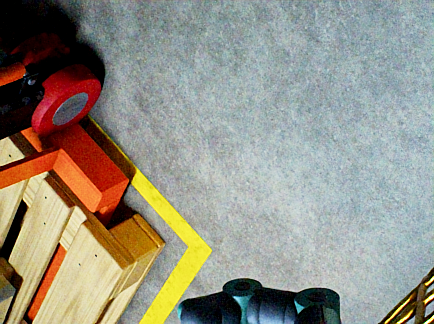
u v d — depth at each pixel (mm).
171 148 2023
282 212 1882
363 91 1657
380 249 1756
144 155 2086
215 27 1824
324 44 1675
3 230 2294
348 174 1743
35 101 1953
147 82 1999
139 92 2025
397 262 1741
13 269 2320
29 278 2294
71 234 2153
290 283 1937
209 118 1919
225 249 2026
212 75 1873
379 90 1635
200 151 1969
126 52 2008
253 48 1782
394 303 1780
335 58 1671
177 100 1960
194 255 2096
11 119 1933
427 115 1591
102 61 2067
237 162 1913
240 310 282
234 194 1950
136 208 2168
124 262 2057
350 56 1649
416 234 1692
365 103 1663
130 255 2081
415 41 1556
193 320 277
